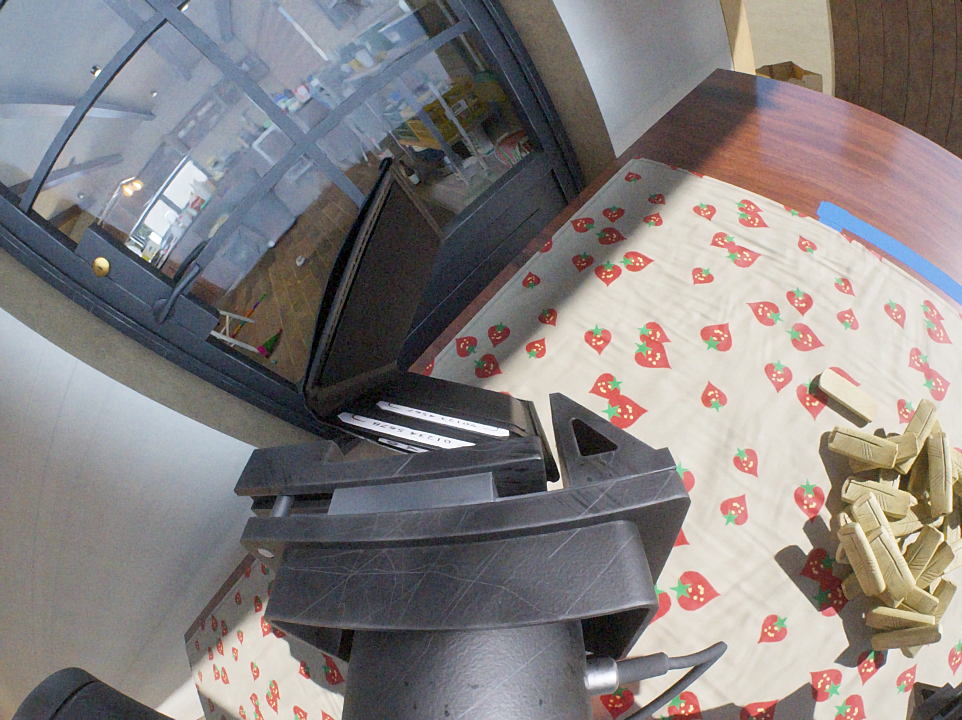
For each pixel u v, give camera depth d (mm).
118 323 436
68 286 346
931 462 138
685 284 385
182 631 751
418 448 122
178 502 546
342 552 74
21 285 257
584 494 69
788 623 192
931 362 181
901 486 169
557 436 126
